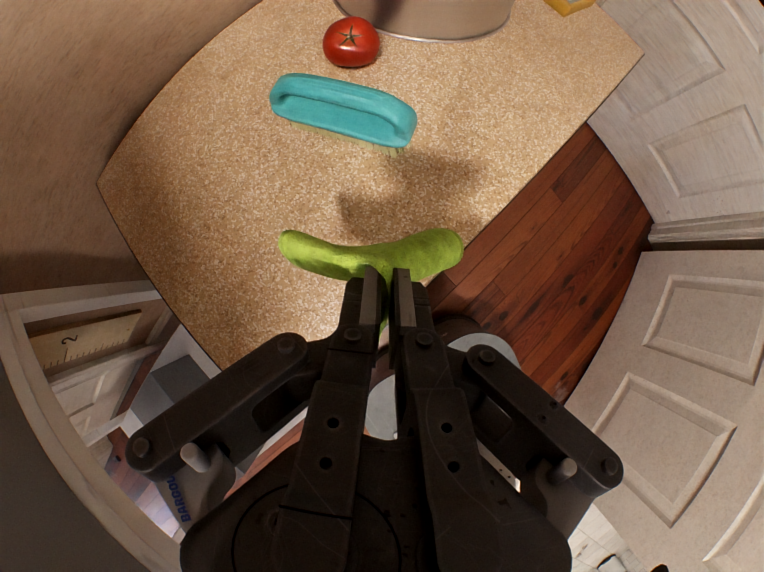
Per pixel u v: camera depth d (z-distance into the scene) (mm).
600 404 841
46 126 147
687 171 594
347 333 80
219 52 268
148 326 819
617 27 241
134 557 137
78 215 306
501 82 268
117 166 284
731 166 369
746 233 388
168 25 200
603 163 947
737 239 444
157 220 290
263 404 81
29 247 224
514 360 727
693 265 632
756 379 243
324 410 57
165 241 293
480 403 83
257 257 293
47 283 303
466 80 270
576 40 254
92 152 257
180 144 281
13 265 199
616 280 993
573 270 995
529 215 980
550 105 269
